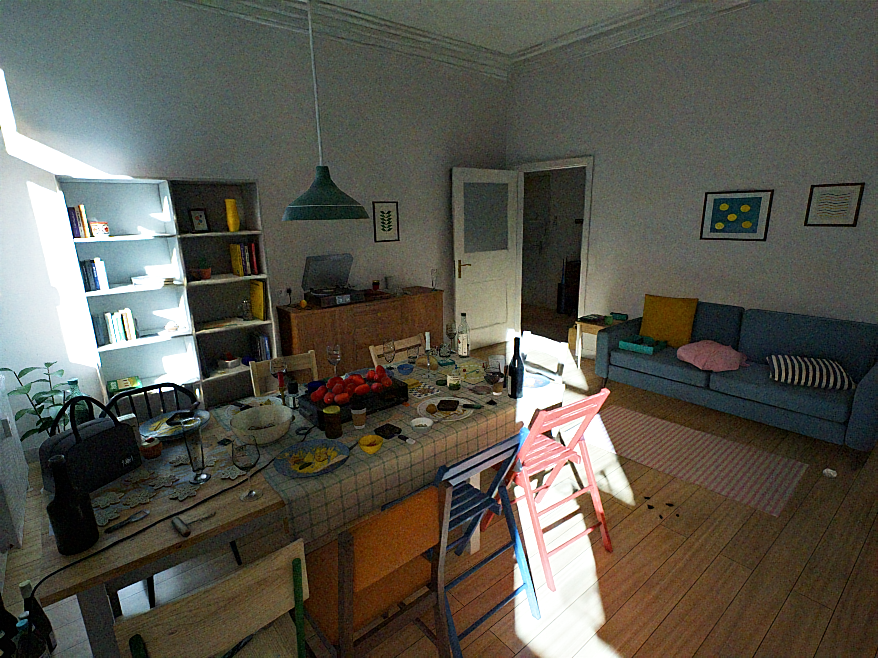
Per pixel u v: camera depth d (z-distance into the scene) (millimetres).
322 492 1539
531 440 1969
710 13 3677
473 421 1976
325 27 3886
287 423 1798
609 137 4527
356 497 1638
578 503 2622
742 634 1799
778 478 2811
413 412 2086
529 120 5213
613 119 4464
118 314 3114
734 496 2646
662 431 3433
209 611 1034
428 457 1832
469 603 1969
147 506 1449
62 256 3105
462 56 4786
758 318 3536
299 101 3905
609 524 2442
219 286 3754
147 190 3324
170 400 3678
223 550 2314
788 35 3352
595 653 1735
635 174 4395
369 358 4322
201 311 3702
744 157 3694
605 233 4743
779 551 2226
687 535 2348
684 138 4009
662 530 2388
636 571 2122
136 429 1782
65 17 2900
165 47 3252
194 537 1311
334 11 3806
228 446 1816
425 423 1923
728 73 3676
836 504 2564
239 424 1858
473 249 5270
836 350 3201
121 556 1236
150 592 1960
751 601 1948
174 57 3296
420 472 1817
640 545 2285
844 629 1811
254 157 3760
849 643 1753
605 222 4721
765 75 3497
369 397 2022
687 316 3858
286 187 3969
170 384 2256
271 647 1294
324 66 3985
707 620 1863
